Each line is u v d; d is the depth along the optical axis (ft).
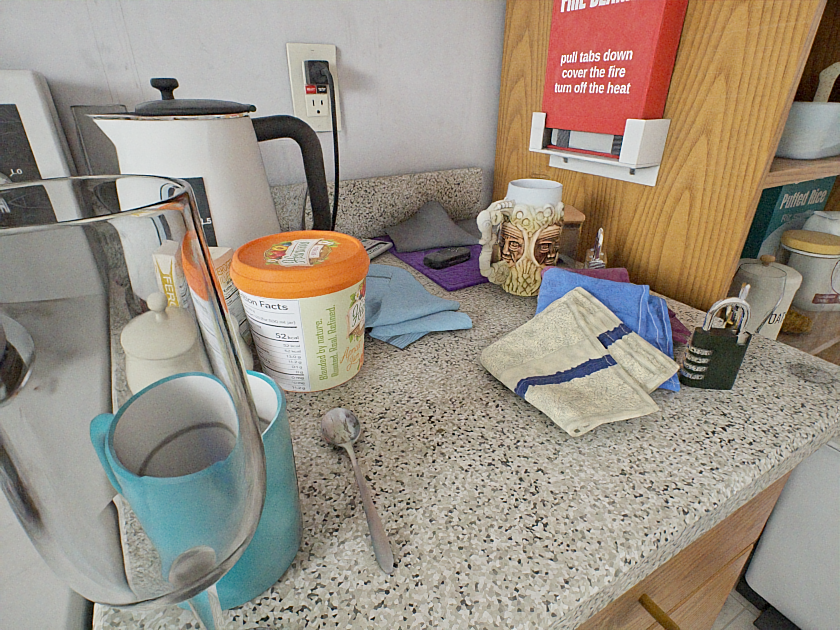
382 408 1.211
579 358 1.282
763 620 3.430
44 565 0.833
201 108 1.314
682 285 1.901
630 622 1.270
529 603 0.757
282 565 0.779
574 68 1.959
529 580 0.792
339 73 2.167
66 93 1.718
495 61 2.547
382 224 2.530
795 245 2.649
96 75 1.739
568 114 2.041
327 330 1.187
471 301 1.808
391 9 2.168
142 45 1.771
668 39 1.654
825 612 3.171
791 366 1.393
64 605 0.769
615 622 1.198
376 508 0.926
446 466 1.028
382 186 2.438
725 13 1.548
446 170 2.631
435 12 2.276
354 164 2.381
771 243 3.238
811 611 3.255
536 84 2.347
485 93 2.596
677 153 1.796
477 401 1.238
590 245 2.276
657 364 1.274
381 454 1.061
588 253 1.893
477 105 2.601
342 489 0.969
